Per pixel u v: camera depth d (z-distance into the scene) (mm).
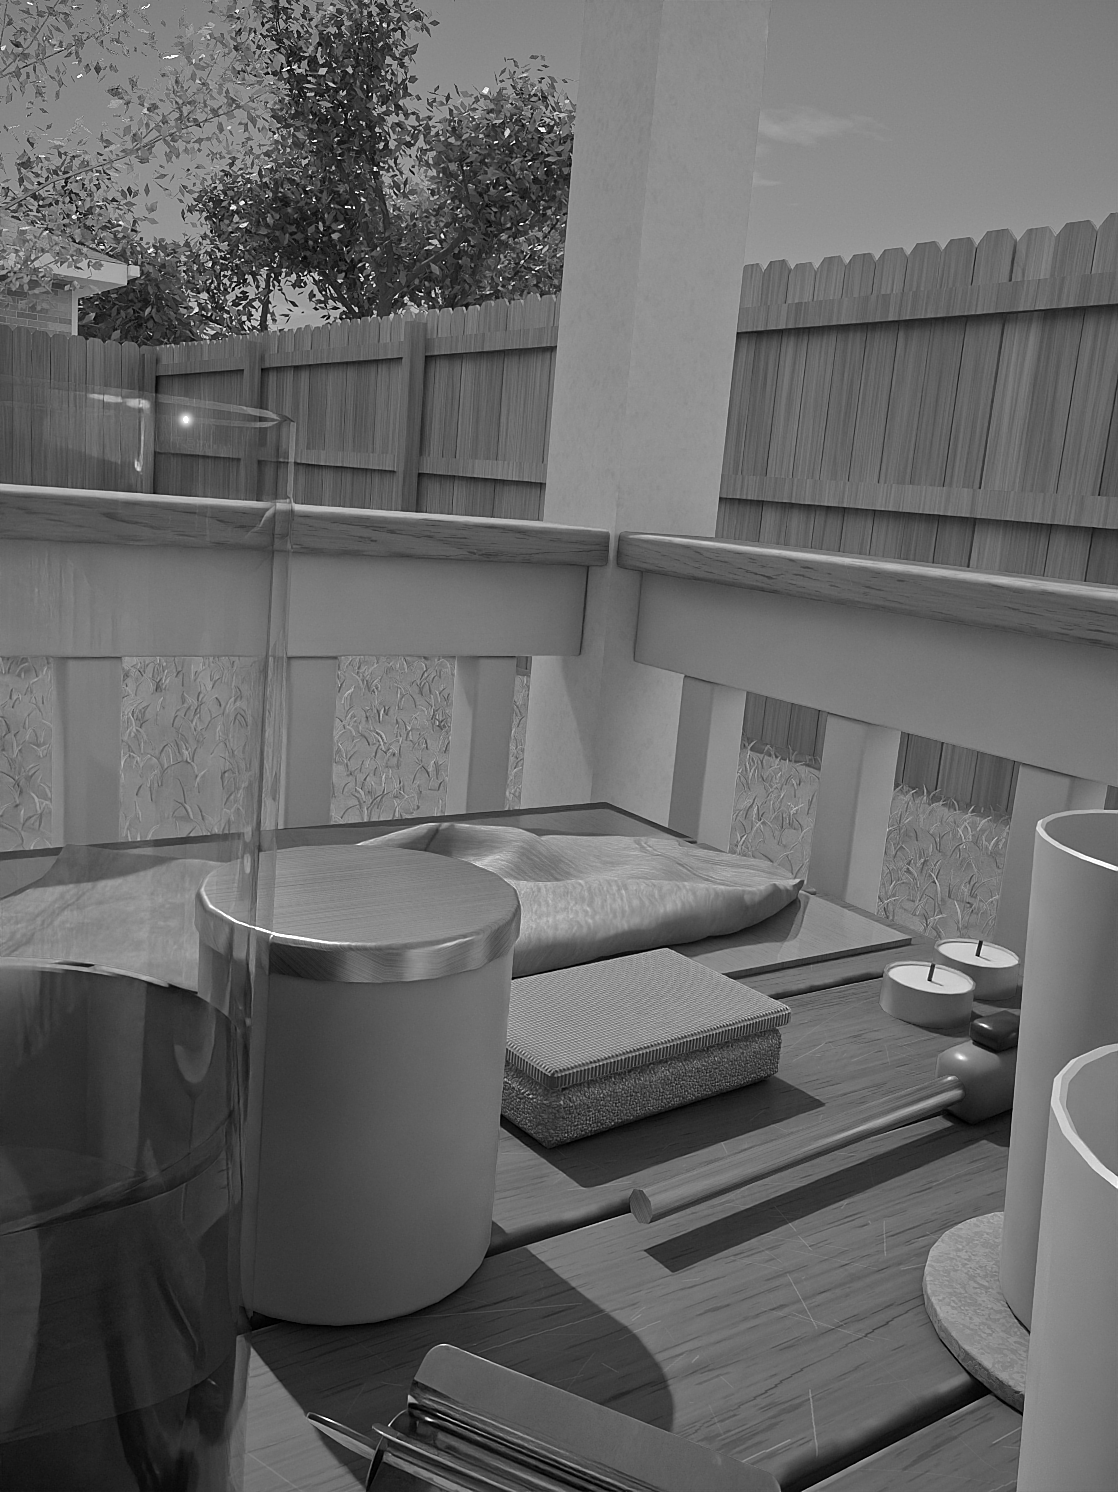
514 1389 236
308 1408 283
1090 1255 163
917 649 688
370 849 361
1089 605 576
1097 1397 163
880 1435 294
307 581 774
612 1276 340
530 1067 399
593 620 889
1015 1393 301
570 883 605
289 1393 287
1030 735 632
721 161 850
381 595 804
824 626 743
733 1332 321
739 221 868
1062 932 301
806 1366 311
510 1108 409
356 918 304
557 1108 396
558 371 911
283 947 289
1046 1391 176
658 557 828
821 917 646
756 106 856
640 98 822
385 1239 306
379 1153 300
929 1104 427
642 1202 352
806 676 757
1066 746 616
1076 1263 166
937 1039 514
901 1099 421
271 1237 304
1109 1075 200
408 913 311
